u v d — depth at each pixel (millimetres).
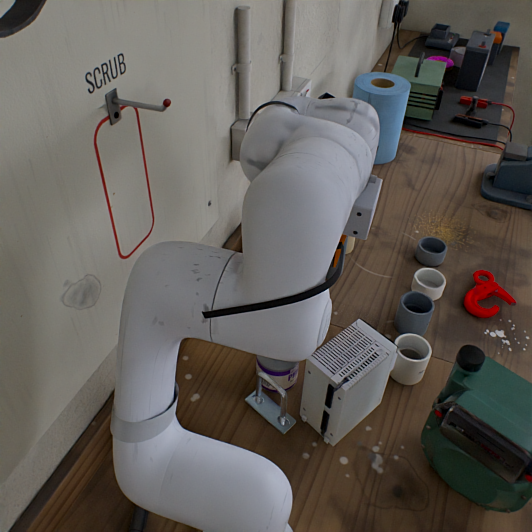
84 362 624
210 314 403
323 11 1233
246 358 918
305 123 475
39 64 433
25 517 643
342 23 1423
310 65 1256
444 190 1328
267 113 499
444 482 760
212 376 888
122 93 547
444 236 1188
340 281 1069
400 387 881
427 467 777
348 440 806
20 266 478
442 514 726
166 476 476
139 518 695
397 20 1869
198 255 422
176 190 720
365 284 1065
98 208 564
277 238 362
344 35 1480
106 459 773
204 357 917
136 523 690
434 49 2175
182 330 425
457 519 722
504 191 1299
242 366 905
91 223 560
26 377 530
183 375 888
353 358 737
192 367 900
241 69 862
